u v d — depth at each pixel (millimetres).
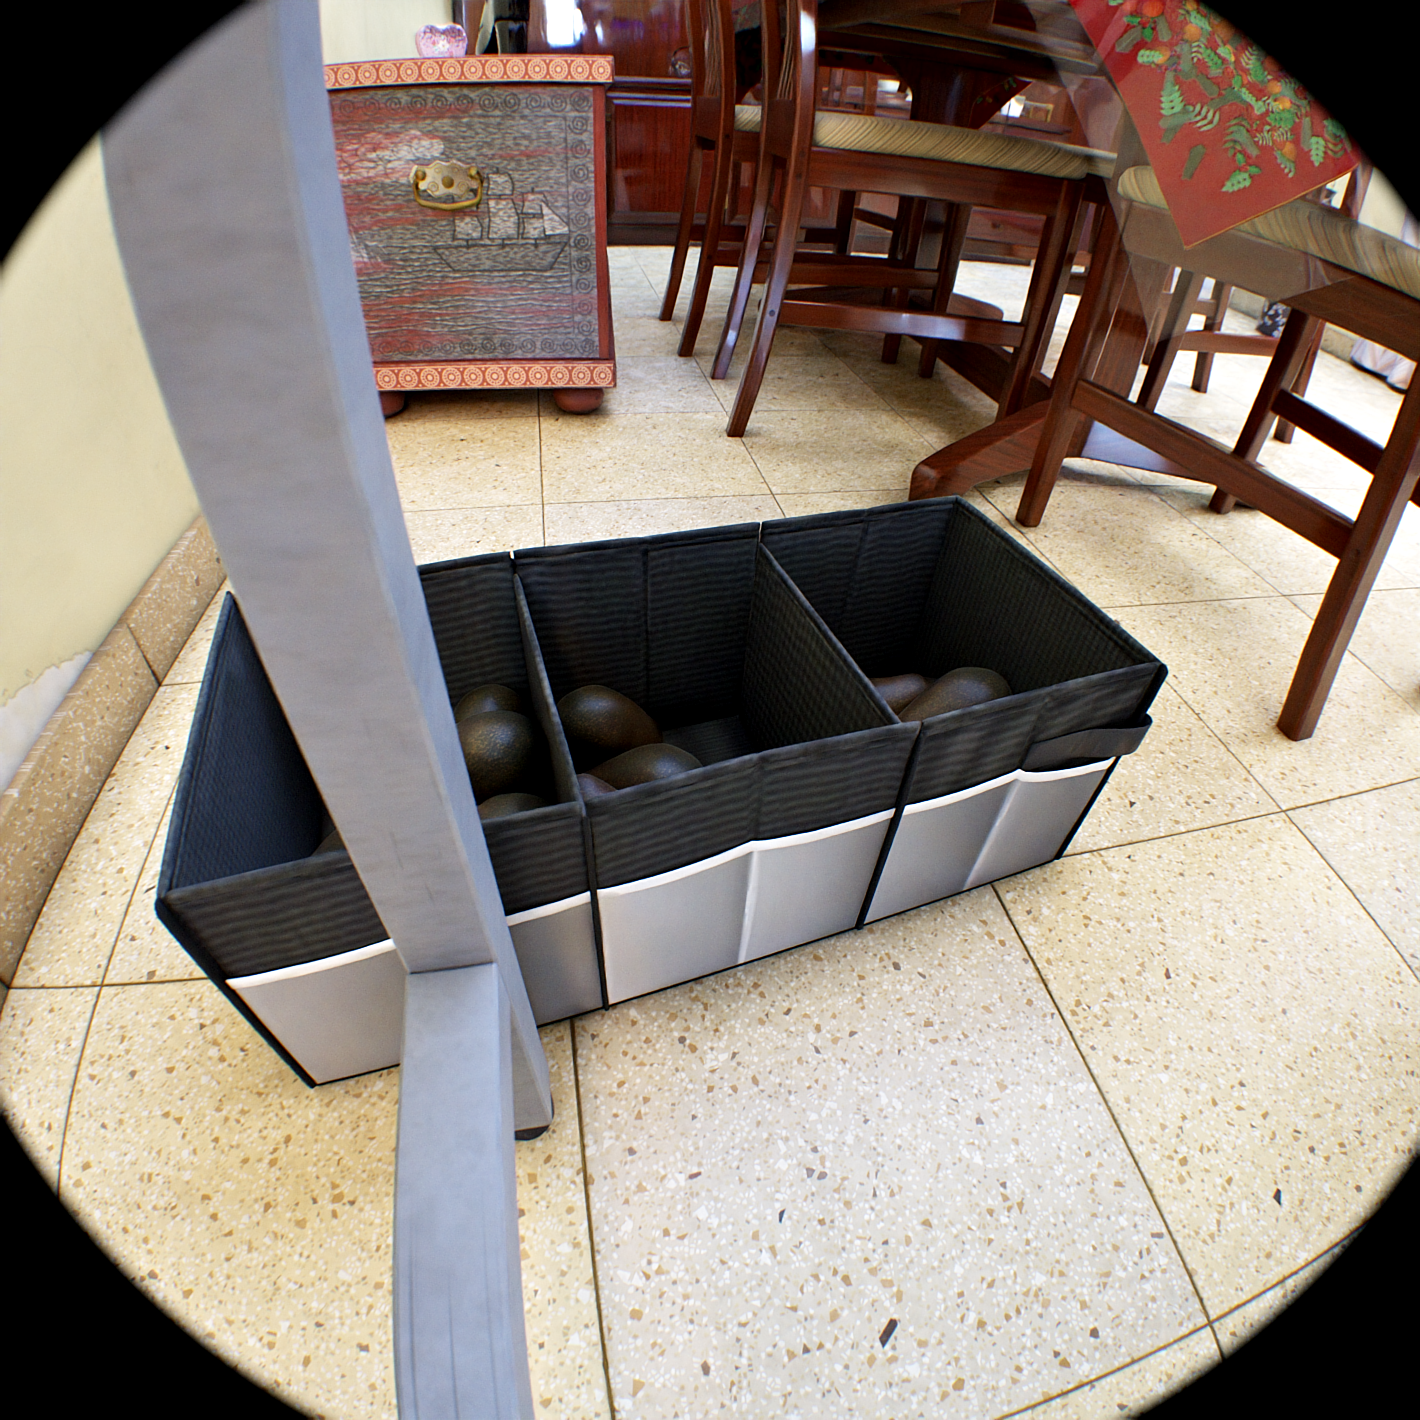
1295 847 608
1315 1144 413
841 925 520
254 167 104
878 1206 392
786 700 573
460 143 932
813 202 2538
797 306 1091
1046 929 539
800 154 948
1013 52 1567
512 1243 212
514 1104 368
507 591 523
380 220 979
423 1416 161
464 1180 212
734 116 1257
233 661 435
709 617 603
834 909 495
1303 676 695
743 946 486
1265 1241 369
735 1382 324
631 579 551
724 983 494
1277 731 729
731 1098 436
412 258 1021
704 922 440
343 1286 340
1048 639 544
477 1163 216
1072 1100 441
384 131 904
